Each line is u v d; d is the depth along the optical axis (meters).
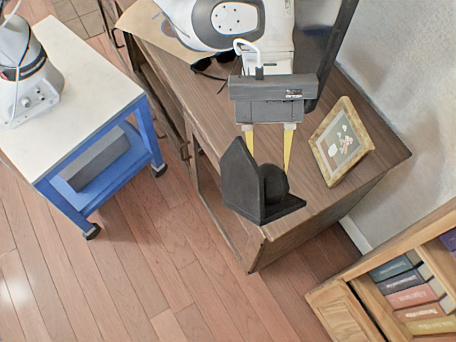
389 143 0.898
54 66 0.966
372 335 0.839
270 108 0.618
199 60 0.919
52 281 1.269
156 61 0.972
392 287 0.810
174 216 1.406
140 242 1.354
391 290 0.820
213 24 0.511
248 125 0.641
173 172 1.487
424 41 0.726
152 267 1.317
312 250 1.380
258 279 1.322
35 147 0.906
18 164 0.882
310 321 1.267
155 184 1.459
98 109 0.966
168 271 1.315
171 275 1.309
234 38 0.525
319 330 1.255
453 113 0.745
